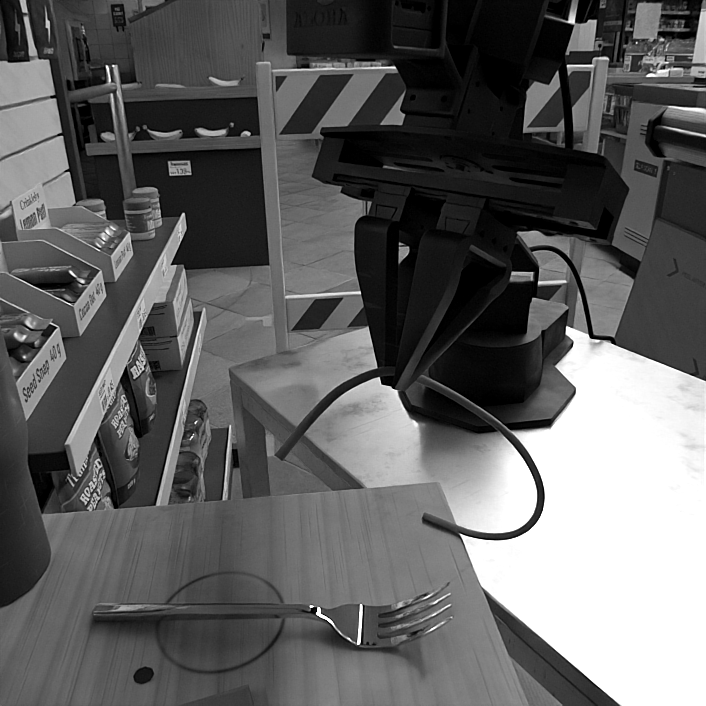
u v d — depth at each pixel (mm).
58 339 752
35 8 891
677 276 1657
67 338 830
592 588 493
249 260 3327
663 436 683
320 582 350
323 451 673
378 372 297
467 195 279
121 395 906
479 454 660
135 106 3094
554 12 328
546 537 546
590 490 603
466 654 306
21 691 289
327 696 287
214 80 3126
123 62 9221
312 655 307
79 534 387
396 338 309
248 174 3140
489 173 302
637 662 431
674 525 555
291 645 313
